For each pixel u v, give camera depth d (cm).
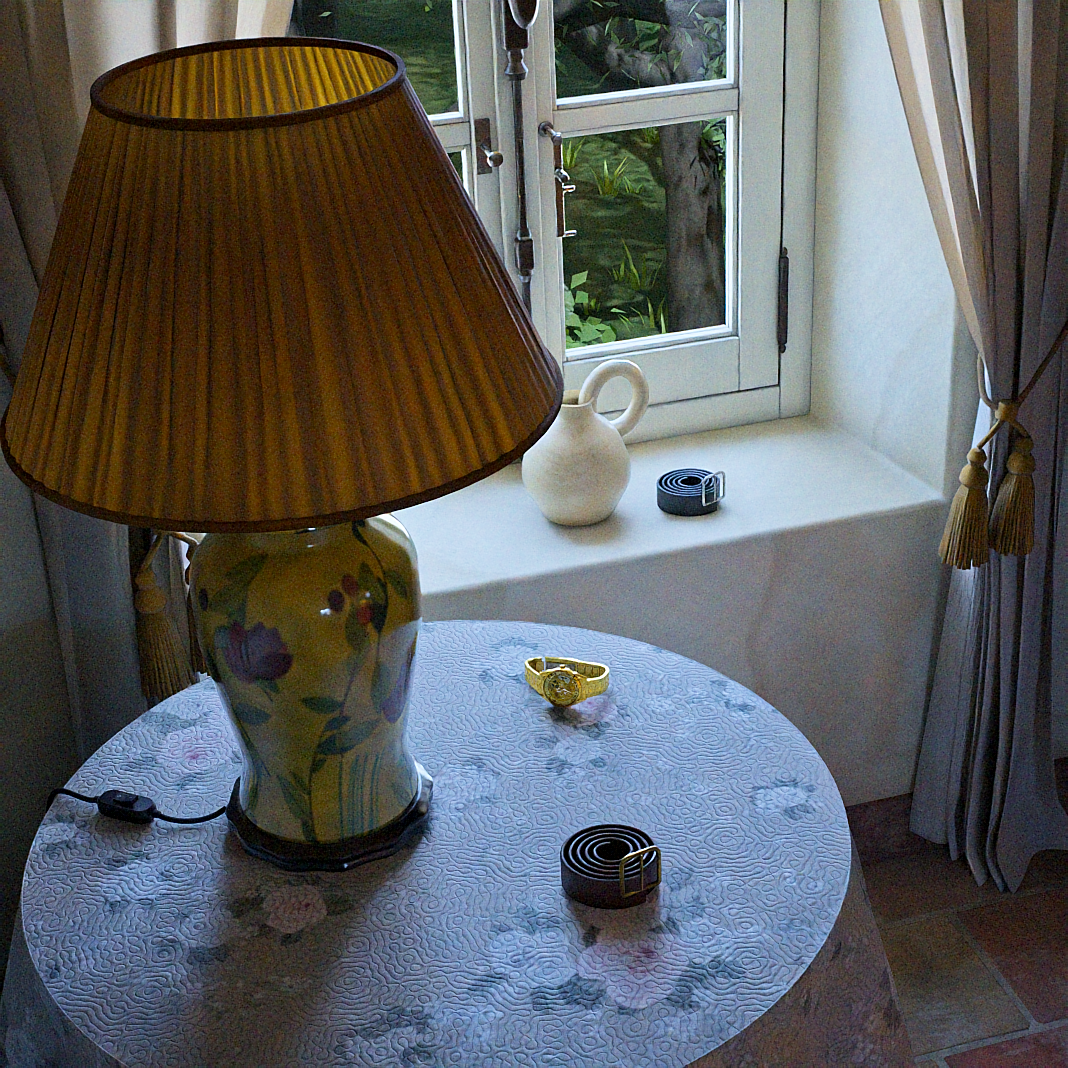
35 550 232.7
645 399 265.7
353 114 147.3
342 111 146.4
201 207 144.8
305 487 146.9
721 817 184.8
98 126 150.0
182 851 183.8
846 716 279.6
